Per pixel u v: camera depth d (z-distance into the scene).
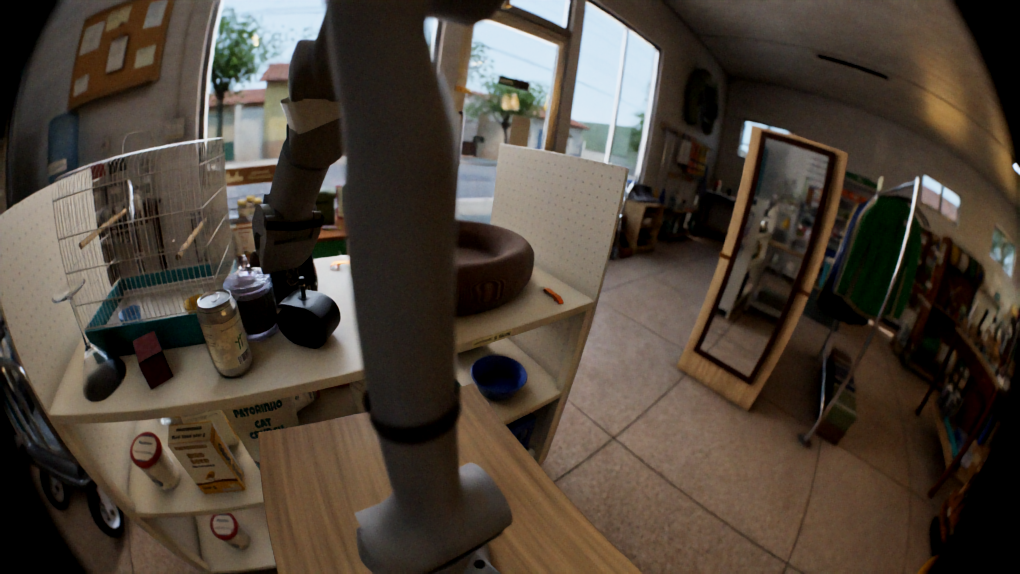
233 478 0.375
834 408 1.020
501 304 0.678
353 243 0.109
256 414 0.414
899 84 1.373
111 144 0.773
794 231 1.104
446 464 0.150
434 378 0.129
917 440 0.657
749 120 4.827
